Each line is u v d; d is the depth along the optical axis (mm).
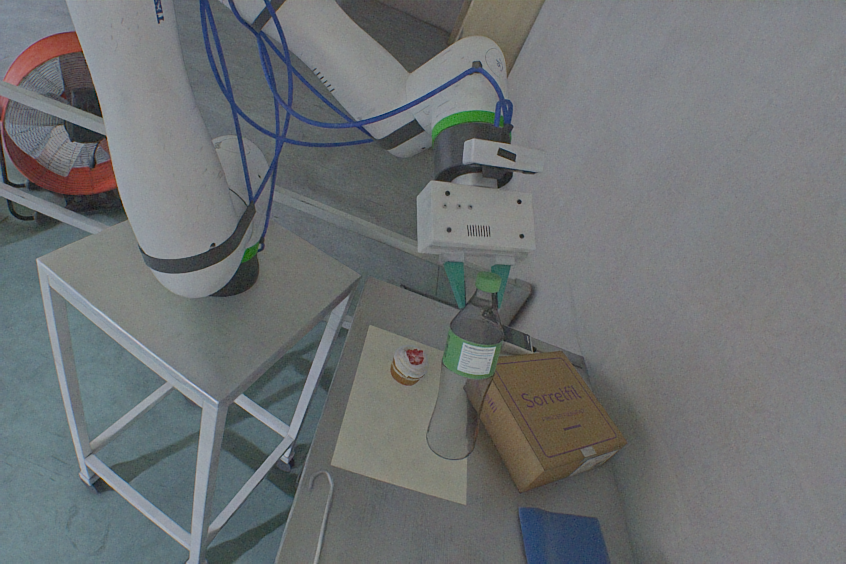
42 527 1008
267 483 1374
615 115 1481
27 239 1664
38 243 1675
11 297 1451
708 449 687
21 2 3408
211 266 543
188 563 1044
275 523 1291
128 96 410
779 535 515
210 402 633
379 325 869
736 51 951
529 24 3541
